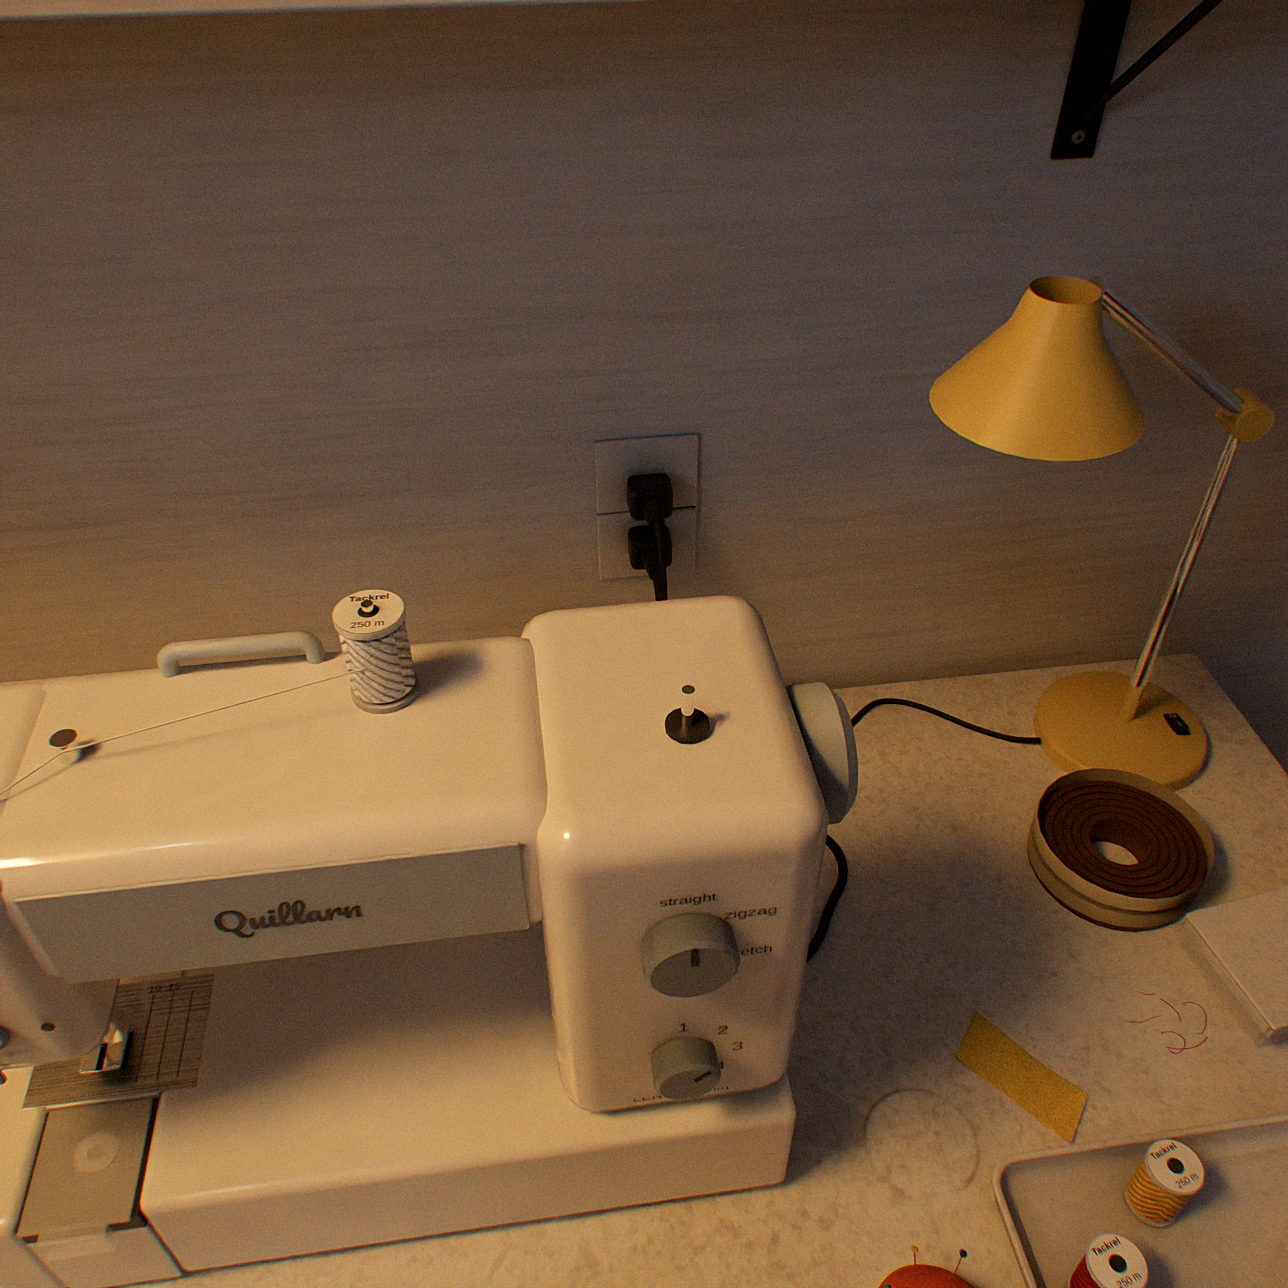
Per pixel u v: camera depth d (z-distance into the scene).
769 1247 0.590
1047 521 0.844
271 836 0.415
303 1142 0.544
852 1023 0.686
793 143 0.633
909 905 0.751
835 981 0.708
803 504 0.801
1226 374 0.779
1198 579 0.908
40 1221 0.520
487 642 0.495
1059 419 0.520
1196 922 0.702
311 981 0.610
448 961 0.620
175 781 0.432
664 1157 0.563
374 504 0.750
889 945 0.728
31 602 0.762
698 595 0.843
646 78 0.599
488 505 0.763
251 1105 0.558
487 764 0.439
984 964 0.717
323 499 0.741
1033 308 0.517
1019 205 0.677
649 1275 0.579
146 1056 0.577
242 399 0.687
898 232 0.677
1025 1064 0.664
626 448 0.744
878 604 0.875
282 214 0.619
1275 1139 0.627
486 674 0.477
